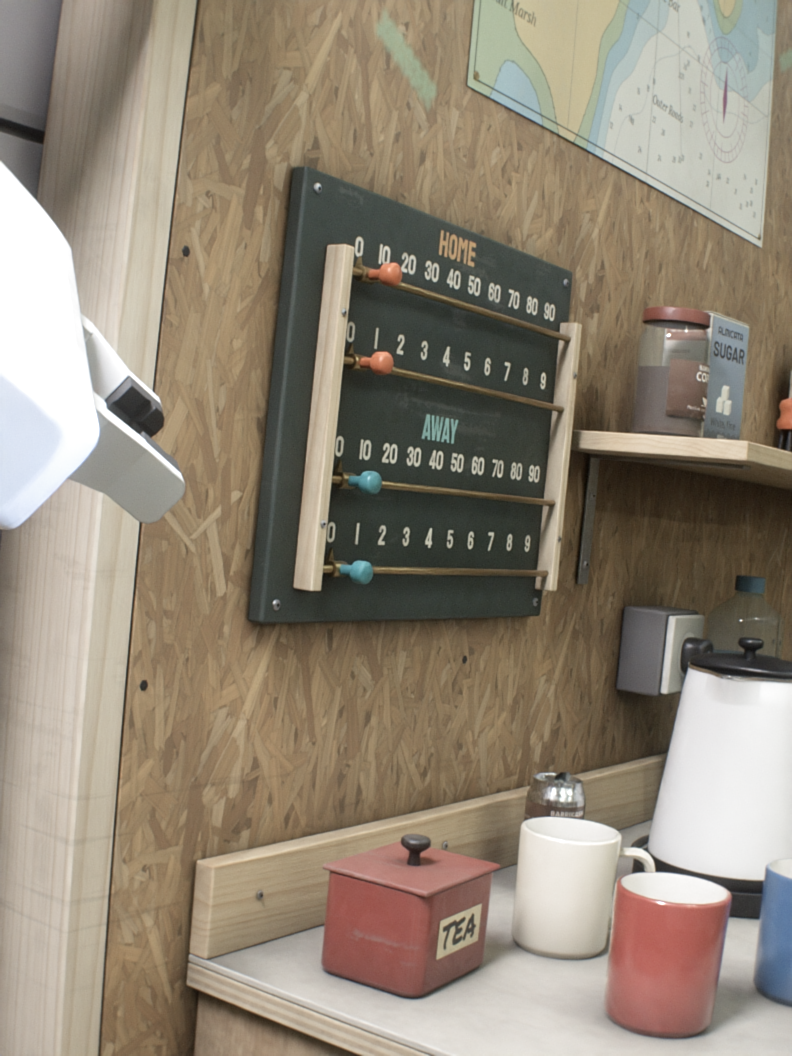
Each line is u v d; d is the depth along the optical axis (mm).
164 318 886
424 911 901
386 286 1052
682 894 934
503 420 1207
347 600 1045
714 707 1202
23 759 886
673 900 935
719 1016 916
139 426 436
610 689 1462
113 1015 895
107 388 436
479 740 1250
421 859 978
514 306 1206
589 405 1369
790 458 1294
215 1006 947
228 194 924
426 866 960
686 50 1489
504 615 1237
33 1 892
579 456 1360
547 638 1338
